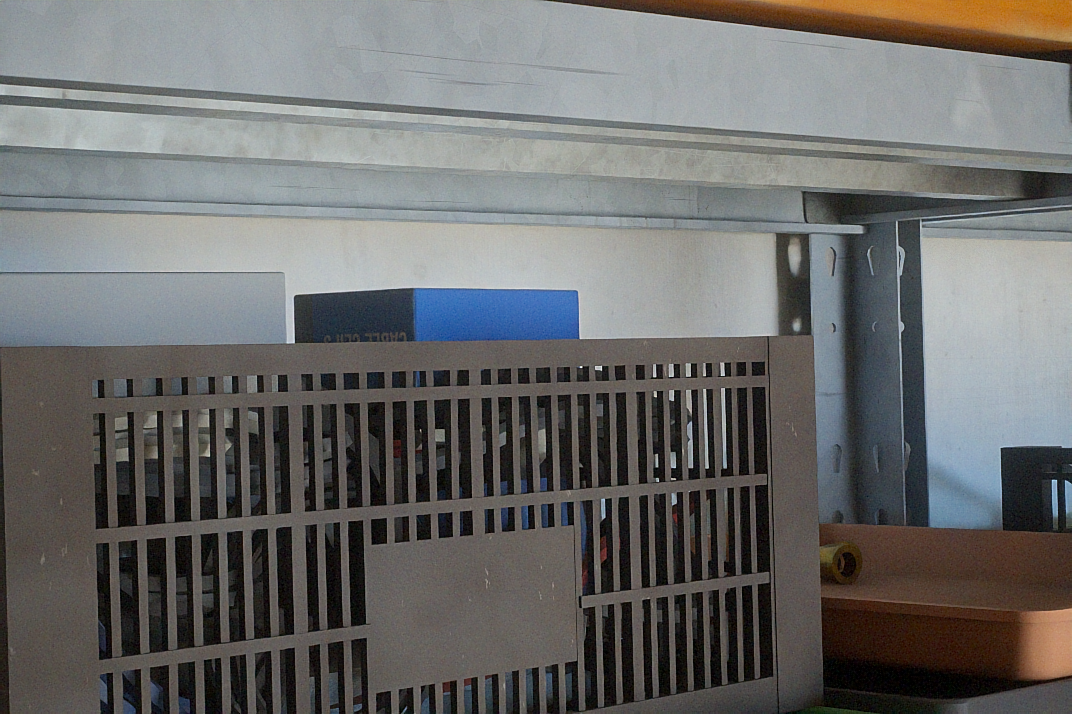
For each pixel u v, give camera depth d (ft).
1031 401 4.819
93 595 1.977
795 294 4.318
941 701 2.603
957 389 4.648
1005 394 4.758
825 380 4.262
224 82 1.882
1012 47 2.666
